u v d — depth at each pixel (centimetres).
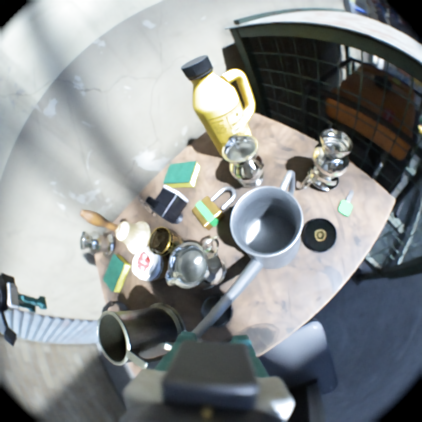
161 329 20.9
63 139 26.8
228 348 5.6
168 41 25.2
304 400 25.7
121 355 17.0
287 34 17.8
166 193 33.2
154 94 33.2
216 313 16.0
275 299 21.0
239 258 26.2
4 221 23.1
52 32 8.7
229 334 21.3
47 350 62.6
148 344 17.4
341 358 46.3
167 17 20.2
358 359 39.4
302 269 21.1
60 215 36.5
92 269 56.4
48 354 60.1
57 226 37.4
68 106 23.2
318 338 46.0
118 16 15.1
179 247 22.0
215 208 29.6
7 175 19.8
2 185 19.4
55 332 66.5
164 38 24.2
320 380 34.1
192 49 29.1
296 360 45.2
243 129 29.4
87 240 34.3
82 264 51.7
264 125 36.0
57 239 39.5
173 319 24.6
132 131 36.4
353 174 22.3
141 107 33.7
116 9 13.4
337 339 54.2
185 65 20.3
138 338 16.7
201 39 27.9
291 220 22.8
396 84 22.6
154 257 28.8
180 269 22.5
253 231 26.7
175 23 22.2
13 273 30.6
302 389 33.8
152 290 30.4
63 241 41.4
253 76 36.8
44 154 25.3
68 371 63.1
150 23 19.9
